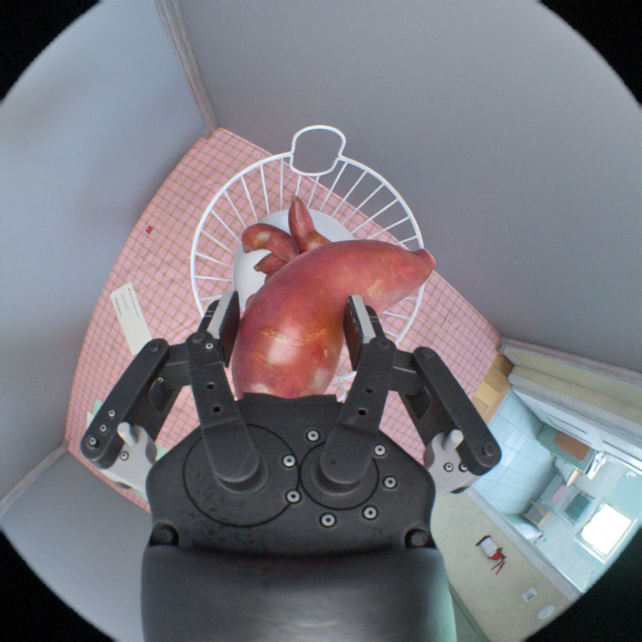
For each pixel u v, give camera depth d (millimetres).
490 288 627
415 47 173
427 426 92
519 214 327
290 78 333
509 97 161
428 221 559
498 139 233
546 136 169
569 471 1842
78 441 671
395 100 284
